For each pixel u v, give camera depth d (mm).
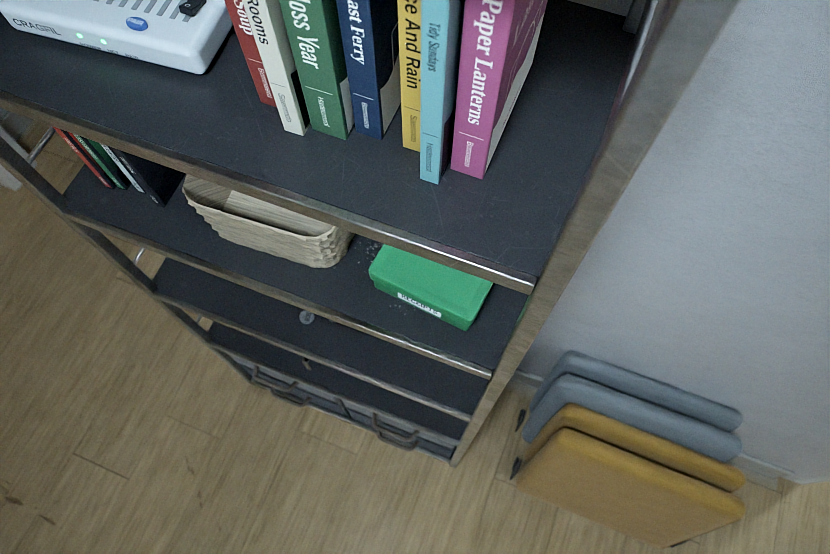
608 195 307
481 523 1592
